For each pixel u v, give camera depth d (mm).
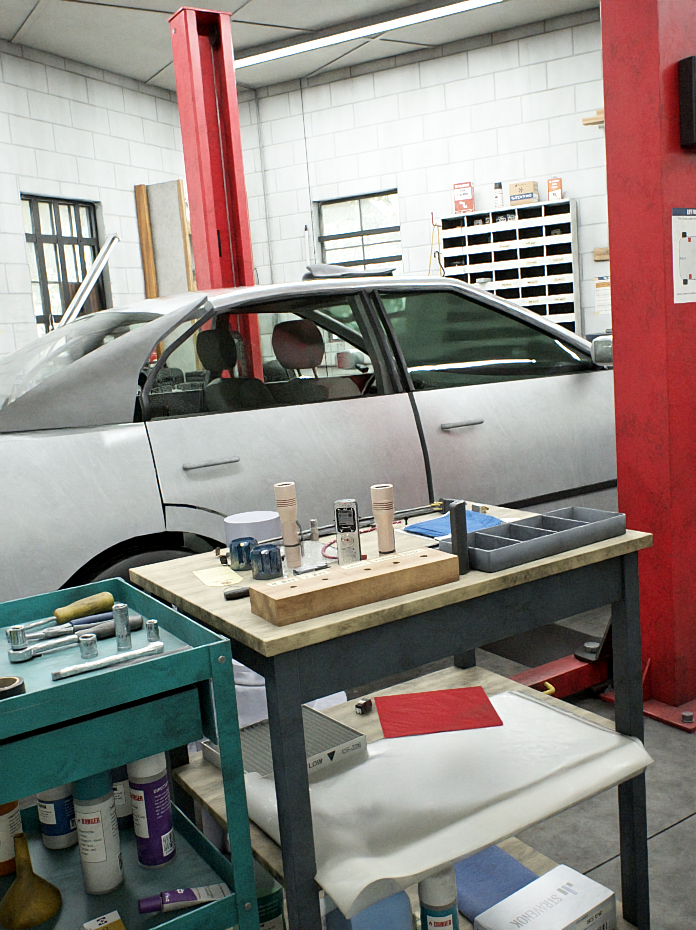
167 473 2636
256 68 7295
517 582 1369
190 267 7315
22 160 6313
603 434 3571
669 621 2757
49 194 6535
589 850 2107
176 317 2805
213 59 5251
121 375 2638
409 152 7331
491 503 3267
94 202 7019
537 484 3384
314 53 7027
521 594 1410
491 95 6948
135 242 7344
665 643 2783
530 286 7053
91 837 1276
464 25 6651
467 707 1749
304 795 1213
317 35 6516
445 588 1307
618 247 2712
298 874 1219
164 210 7318
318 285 3136
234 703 1170
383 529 1387
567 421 3478
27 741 1050
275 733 1200
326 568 1454
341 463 2934
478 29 6768
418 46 7026
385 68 7304
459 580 1342
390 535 1393
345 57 7154
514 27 6785
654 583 2784
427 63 7138
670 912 1869
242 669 2144
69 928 1218
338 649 1233
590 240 6789
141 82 7405
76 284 6940
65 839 1412
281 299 3055
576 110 6680
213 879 1303
